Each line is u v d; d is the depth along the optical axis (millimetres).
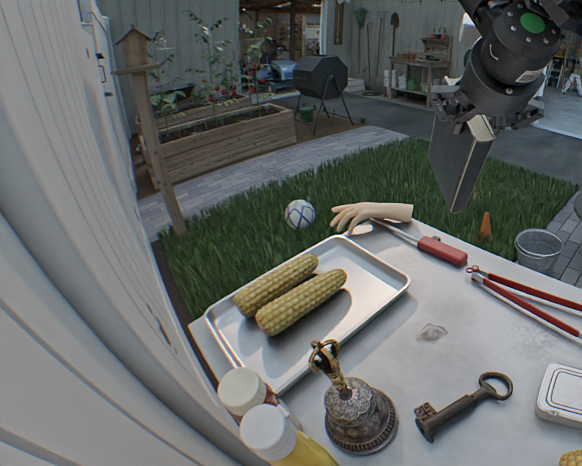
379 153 3025
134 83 829
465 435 323
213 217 1569
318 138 3423
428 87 5339
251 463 443
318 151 3063
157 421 206
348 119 4321
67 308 135
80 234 175
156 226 1335
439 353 430
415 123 4550
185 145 1888
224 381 187
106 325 191
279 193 2010
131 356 223
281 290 419
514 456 309
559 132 5292
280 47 8479
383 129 4078
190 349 756
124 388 175
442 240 692
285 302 379
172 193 1212
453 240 700
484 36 239
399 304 499
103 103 906
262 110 3072
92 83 625
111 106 1182
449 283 573
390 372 379
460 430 328
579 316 553
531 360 450
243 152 2554
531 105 353
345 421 249
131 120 2421
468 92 287
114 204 576
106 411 119
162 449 172
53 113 222
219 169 2266
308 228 1805
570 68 12360
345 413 253
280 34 8932
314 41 10967
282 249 1539
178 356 549
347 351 388
